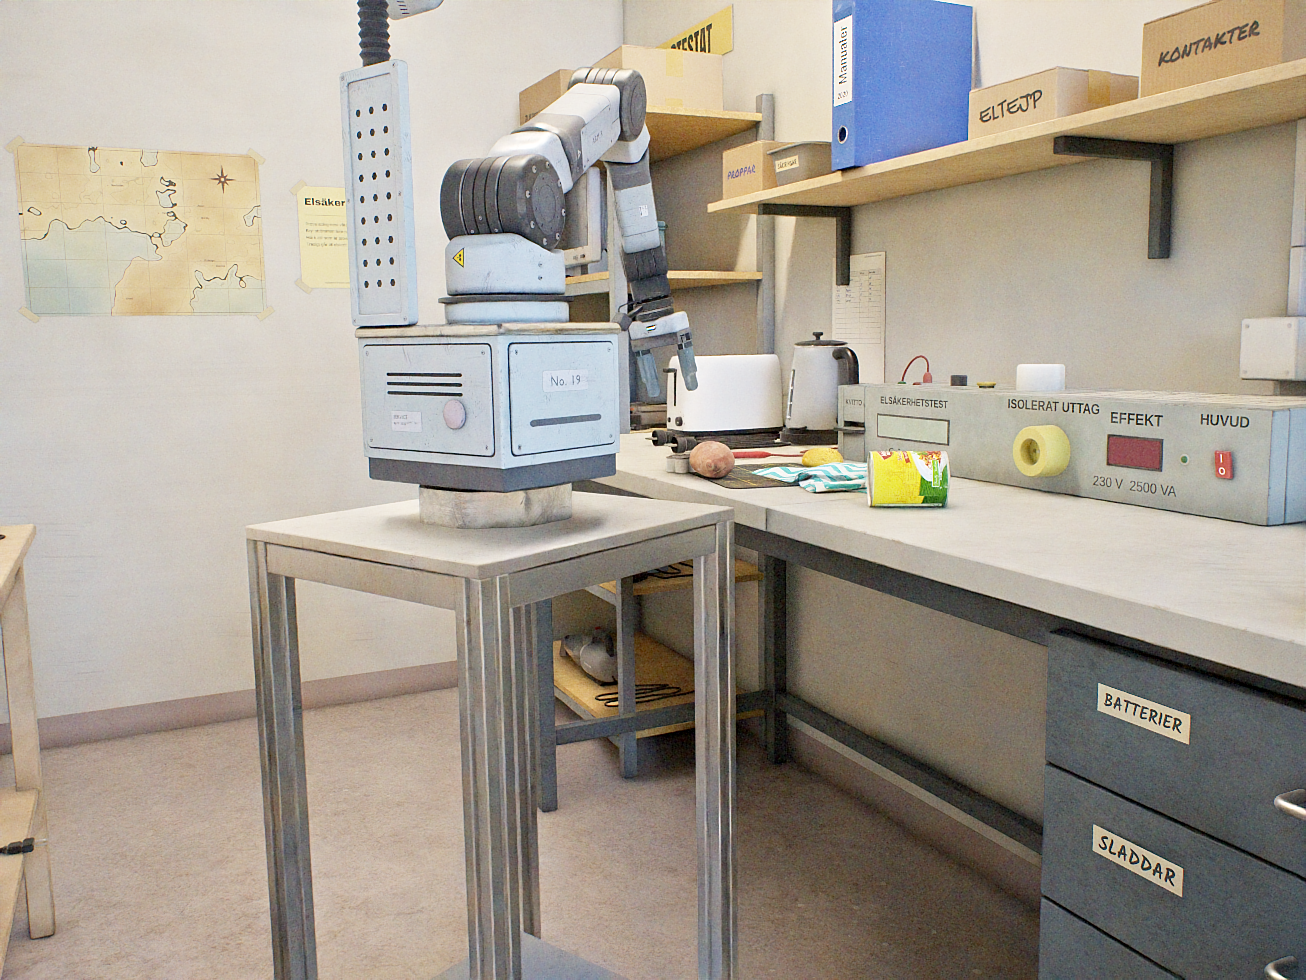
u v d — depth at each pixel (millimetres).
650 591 2869
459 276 1297
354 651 3527
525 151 1351
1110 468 1534
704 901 1504
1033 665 2166
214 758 3082
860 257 2581
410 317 1304
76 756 3113
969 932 2127
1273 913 889
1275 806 845
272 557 1335
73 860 2483
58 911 2260
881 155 2118
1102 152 1728
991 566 1143
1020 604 1110
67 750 3160
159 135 3135
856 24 2060
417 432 1316
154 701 3290
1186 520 1381
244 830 2623
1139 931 1014
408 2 1340
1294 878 872
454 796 2800
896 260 2464
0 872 1789
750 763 2985
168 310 3191
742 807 2708
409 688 3616
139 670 3263
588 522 1347
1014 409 1694
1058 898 1104
